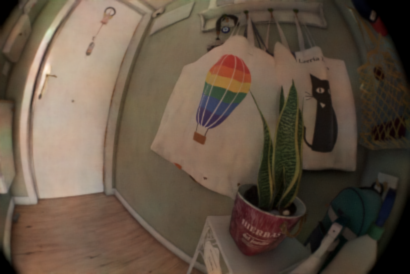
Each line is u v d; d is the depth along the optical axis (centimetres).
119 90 105.0
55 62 53.2
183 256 62.6
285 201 23.1
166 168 74.2
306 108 28.9
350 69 21.6
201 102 37.2
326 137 24.9
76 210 71.4
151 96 87.0
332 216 17.3
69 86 71.3
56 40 45.0
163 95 79.4
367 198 8.6
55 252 26.1
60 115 70.5
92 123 97.3
